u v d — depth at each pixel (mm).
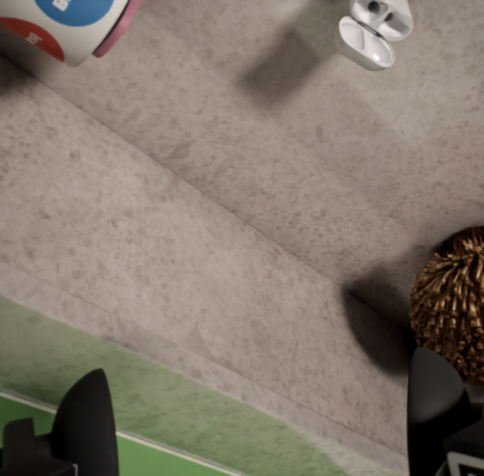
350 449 396
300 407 376
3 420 316
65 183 424
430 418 146
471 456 126
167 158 513
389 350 673
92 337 286
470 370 534
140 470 363
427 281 571
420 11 420
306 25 425
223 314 487
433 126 495
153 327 424
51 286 279
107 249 425
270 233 589
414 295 580
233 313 497
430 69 455
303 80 459
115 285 415
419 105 479
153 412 347
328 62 448
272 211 566
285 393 501
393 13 381
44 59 440
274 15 419
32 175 405
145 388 325
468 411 155
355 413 565
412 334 713
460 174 536
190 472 390
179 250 482
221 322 481
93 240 419
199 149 507
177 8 413
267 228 583
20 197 390
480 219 582
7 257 363
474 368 529
